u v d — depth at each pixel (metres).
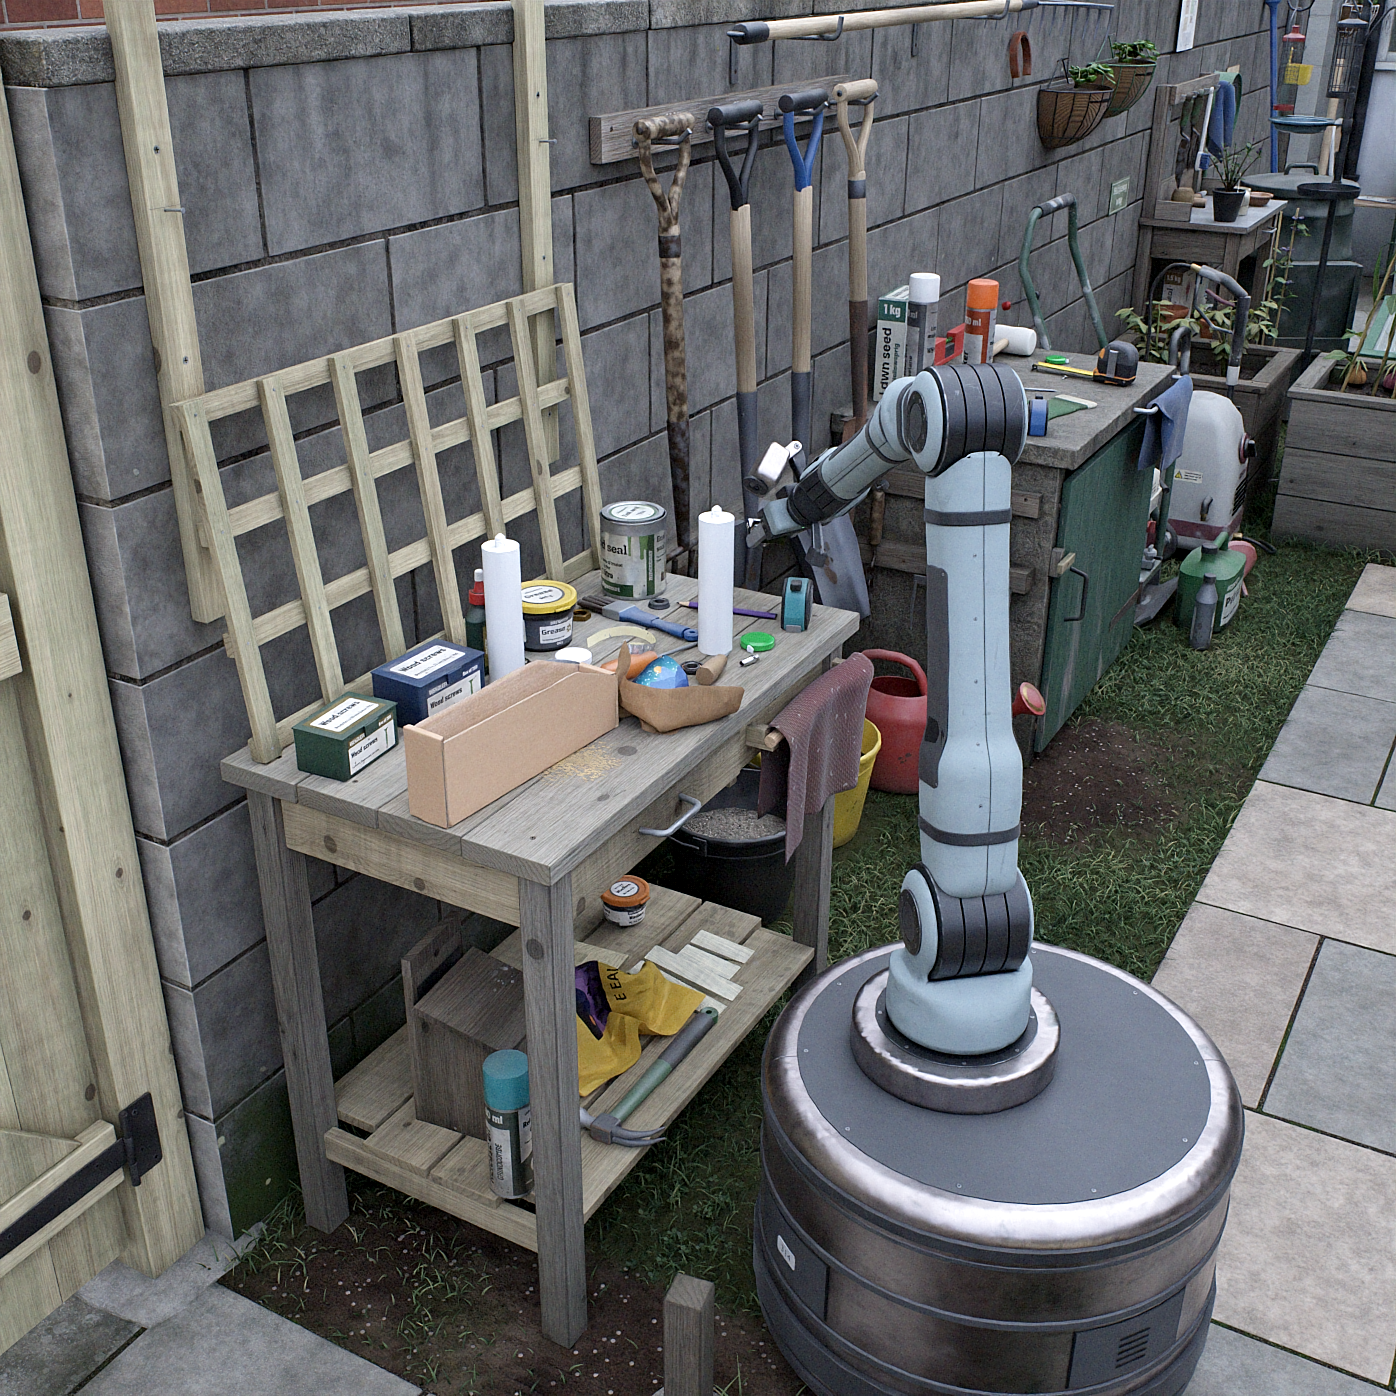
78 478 1.814
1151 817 3.421
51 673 1.838
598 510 2.549
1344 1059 2.690
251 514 1.922
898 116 3.471
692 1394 1.940
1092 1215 1.755
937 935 1.856
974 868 1.837
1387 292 8.392
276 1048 2.286
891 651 3.446
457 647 2.128
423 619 2.365
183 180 1.790
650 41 2.553
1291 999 2.838
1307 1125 2.543
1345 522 4.842
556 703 1.940
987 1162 1.826
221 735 2.045
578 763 1.981
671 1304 1.887
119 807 1.977
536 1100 1.964
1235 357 4.722
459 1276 2.251
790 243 3.144
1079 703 3.831
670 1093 2.300
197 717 2.000
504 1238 2.317
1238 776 3.591
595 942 2.641
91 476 1.801
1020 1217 1.752
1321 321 5.992
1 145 1.630
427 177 2.154
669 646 2.304
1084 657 3.771
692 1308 1.879
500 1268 2.264
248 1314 2.186
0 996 1.913
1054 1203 1.768
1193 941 3.000
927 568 1.831
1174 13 5.202
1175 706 3.901
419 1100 2.229
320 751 1.930
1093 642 3.818
